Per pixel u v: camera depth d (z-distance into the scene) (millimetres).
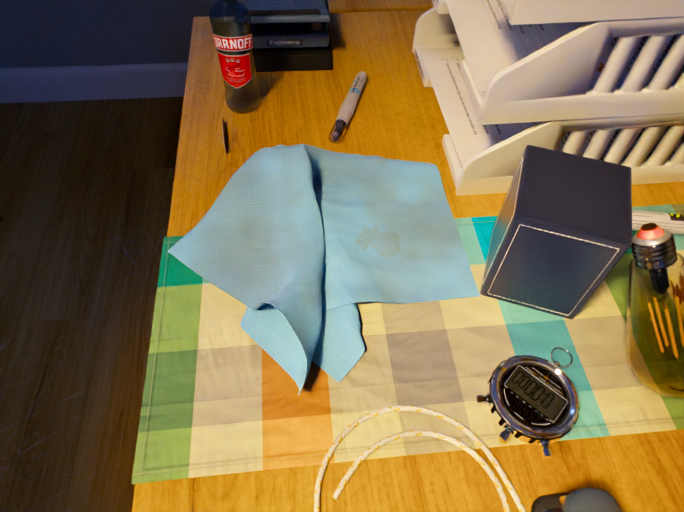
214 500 354
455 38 660
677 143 497
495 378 391
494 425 388
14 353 1205
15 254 1368
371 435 381
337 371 408
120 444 1091
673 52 412
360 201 506
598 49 401
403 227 496
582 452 379
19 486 1040
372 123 588
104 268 1349
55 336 1233
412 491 361
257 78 632
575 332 436
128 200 1488
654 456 379
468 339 429
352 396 398
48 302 1286
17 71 1641
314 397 397
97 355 1207
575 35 389
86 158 1583
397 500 357
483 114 441
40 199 1482
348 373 409
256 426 383
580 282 401
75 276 1333
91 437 1098
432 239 489
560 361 420
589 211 372
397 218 502
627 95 441
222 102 603
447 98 593
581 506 305
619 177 392
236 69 544
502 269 417
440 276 464
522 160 410
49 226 1426
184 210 505
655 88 439
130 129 1665
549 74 415
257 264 458
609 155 502
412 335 430
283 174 490
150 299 1298
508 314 444
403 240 487
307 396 397
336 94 617
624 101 446
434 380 408
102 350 1214
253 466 367
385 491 360
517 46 494
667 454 380
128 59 1655
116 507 1021
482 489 363
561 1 364
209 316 436
